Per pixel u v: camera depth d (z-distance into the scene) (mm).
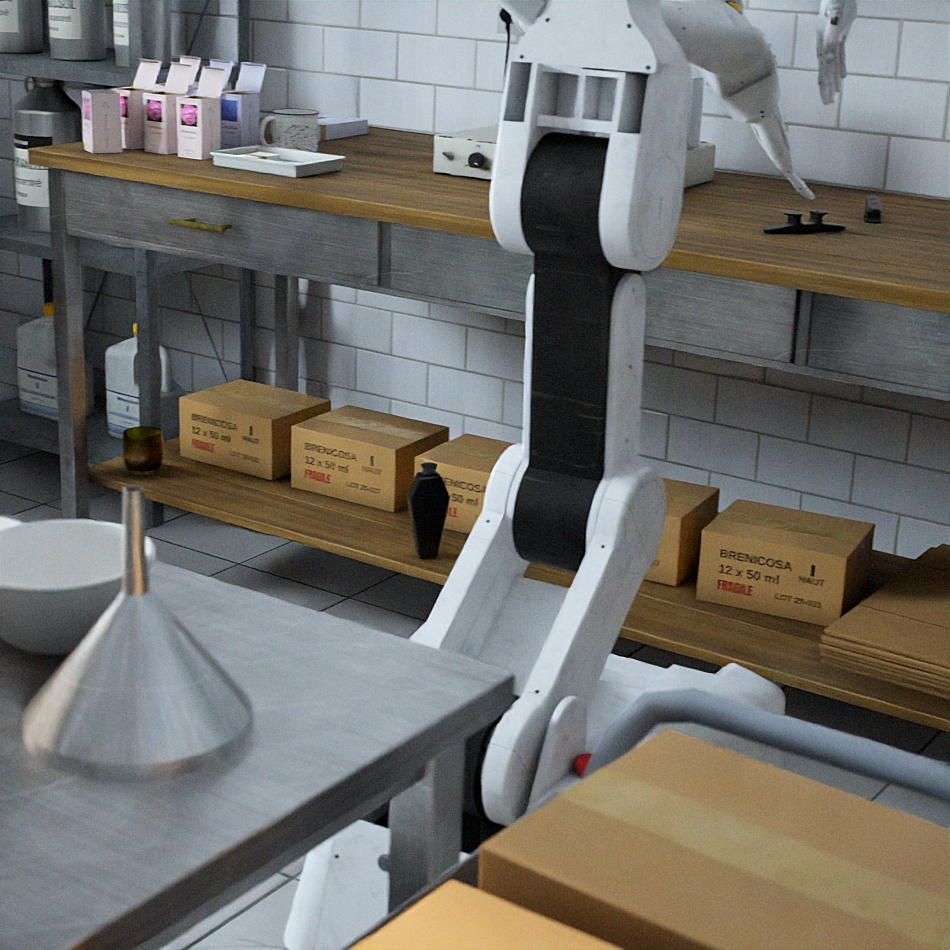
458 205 2890
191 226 3112
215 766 1126
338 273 3007
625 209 2088
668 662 3377
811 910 902
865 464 3341
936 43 3069
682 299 2645
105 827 1050
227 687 1162
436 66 3666
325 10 3791
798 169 3270
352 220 2961
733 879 928
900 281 2436
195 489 3477
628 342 2227
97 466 3590
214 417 3587
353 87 3800
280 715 1198
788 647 2845
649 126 2076
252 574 3730
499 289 2828
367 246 2957
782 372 3392
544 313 2227
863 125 3179
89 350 4470
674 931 882
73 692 1124
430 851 1281
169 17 3789
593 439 2248
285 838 1078
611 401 2228
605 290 2175
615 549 2227
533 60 2147
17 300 4576
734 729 1229
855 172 3210
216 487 3492
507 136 2154
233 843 1038
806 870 938
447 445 3380
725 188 3152
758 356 2598
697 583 3095
